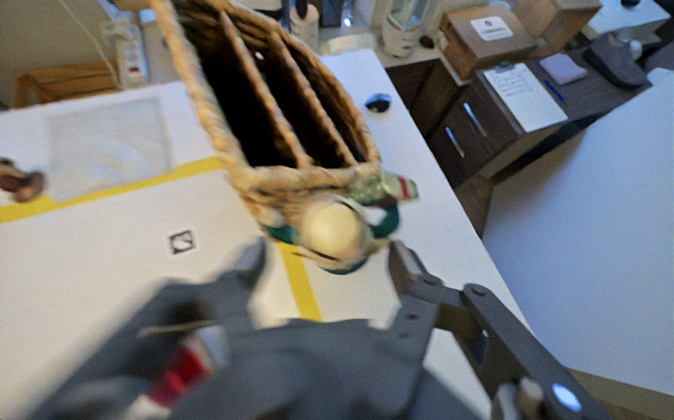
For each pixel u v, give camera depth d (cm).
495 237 124.8
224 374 6.3
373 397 5.2
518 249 105.1
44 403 5.4
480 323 8.8
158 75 90.0
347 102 45.4
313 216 10.0
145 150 49.5
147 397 7.6
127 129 50.7
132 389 6.5
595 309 66.6
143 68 86.6
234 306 7.8
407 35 97.4
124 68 89.5
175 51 26.0
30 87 100.8
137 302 8.4
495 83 94.9
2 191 41.9
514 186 128.5
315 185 28.4
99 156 48.0
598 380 64.2
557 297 78.6
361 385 5.4
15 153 46.7
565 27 111.5
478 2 107.1
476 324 9.7
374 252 14.2
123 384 6.6
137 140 50.1
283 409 5.1
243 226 46.5
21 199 43.1
